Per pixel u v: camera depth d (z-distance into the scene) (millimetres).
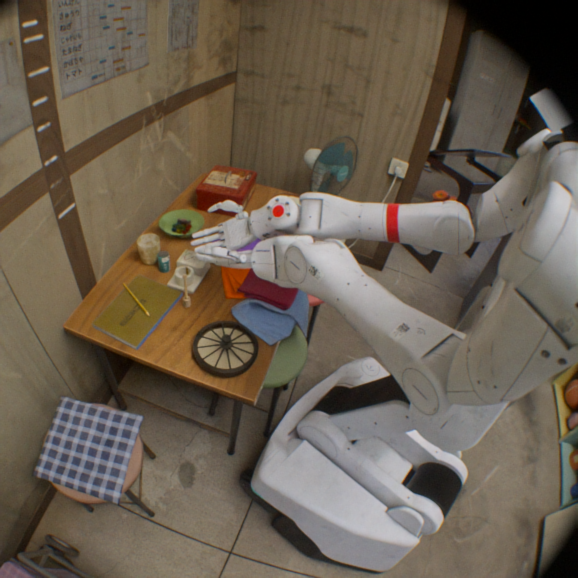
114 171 900
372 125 1339
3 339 704
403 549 737
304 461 875
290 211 727
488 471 1183
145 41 722
